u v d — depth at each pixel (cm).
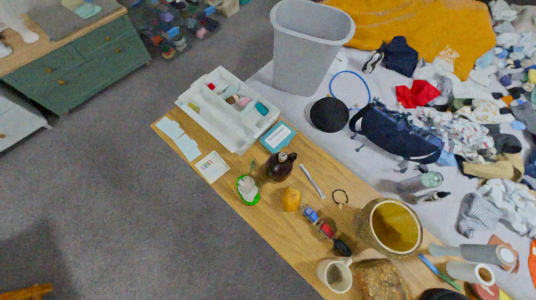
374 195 78.6
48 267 126.6
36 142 158.5
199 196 147.9
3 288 121.4
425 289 66.9
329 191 78.4
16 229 134.1
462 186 98.6
